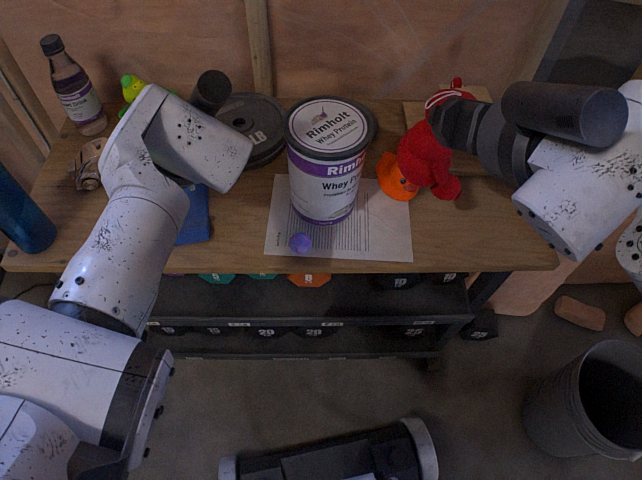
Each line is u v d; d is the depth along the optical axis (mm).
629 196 230
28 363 199
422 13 766
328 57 845
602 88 205
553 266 684
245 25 802
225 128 398
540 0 758
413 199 747
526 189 261
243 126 793
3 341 199
